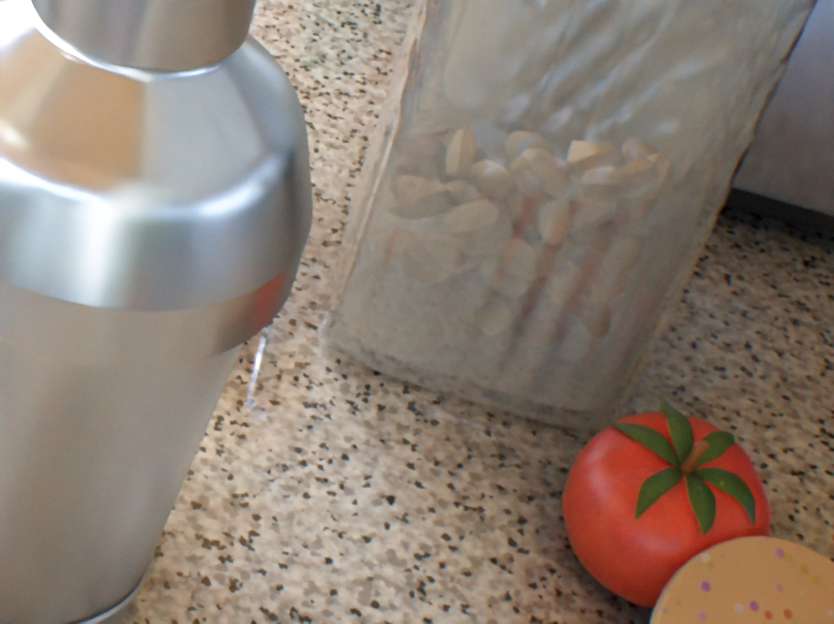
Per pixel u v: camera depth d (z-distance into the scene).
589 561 0.496
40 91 0.368
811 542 0.536
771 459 0.563
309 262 0.607
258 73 0.384
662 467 0.492
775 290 0.634
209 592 0.488
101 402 0.394
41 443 0.404
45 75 0.369
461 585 0.503
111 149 0.362
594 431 0.561
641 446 0.495
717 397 0.583
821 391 0.593
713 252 0.647
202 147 0.366
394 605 0.494
